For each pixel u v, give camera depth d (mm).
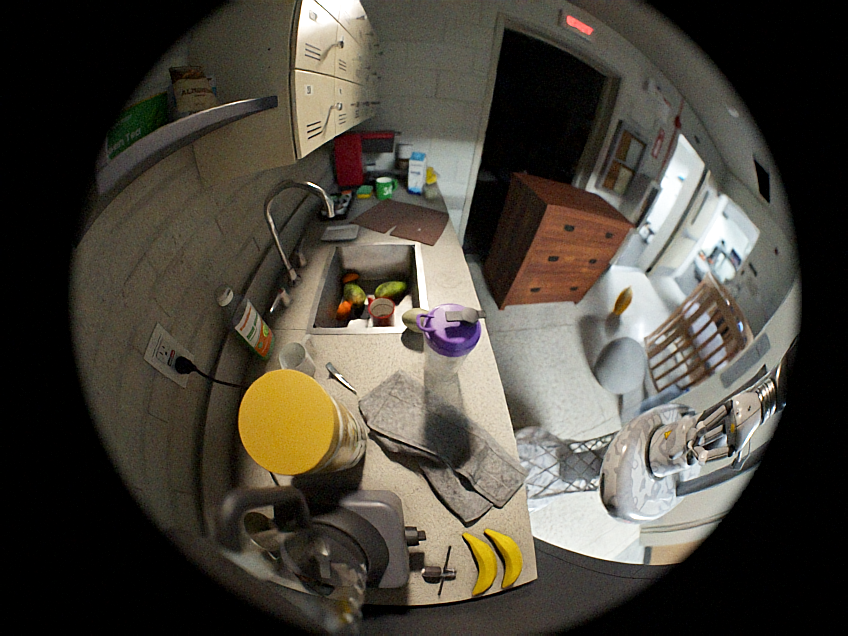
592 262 1477
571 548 544
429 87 966
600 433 1116
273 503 86
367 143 888
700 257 3490
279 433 180
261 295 509
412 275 844
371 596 111
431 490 309
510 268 1580
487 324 1696
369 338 517
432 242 788
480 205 3102
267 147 250
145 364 122
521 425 1189
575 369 1473
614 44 456
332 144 1020
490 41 702
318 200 928
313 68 212
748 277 880
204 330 294
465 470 315
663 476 193
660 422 306
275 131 234
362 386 437
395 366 477
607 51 546
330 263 675
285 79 170
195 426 202
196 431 200
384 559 132
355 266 810
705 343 796
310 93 242
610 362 1241
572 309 1894
